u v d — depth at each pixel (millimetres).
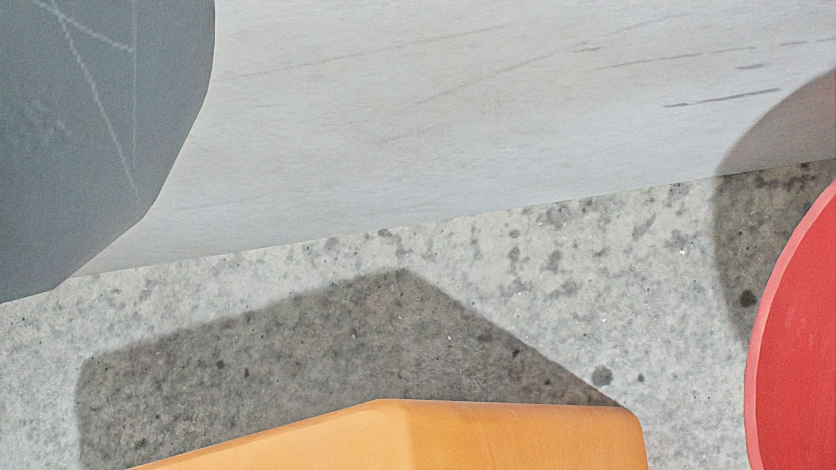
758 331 1017
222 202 1388
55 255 75
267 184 1358
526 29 1145
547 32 1149
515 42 1160
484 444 1190
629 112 1250
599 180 1352
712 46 1165
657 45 1164
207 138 1287
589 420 1283
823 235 1032
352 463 1148
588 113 1252
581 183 1356
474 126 1270
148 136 75
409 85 1214
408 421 1144
